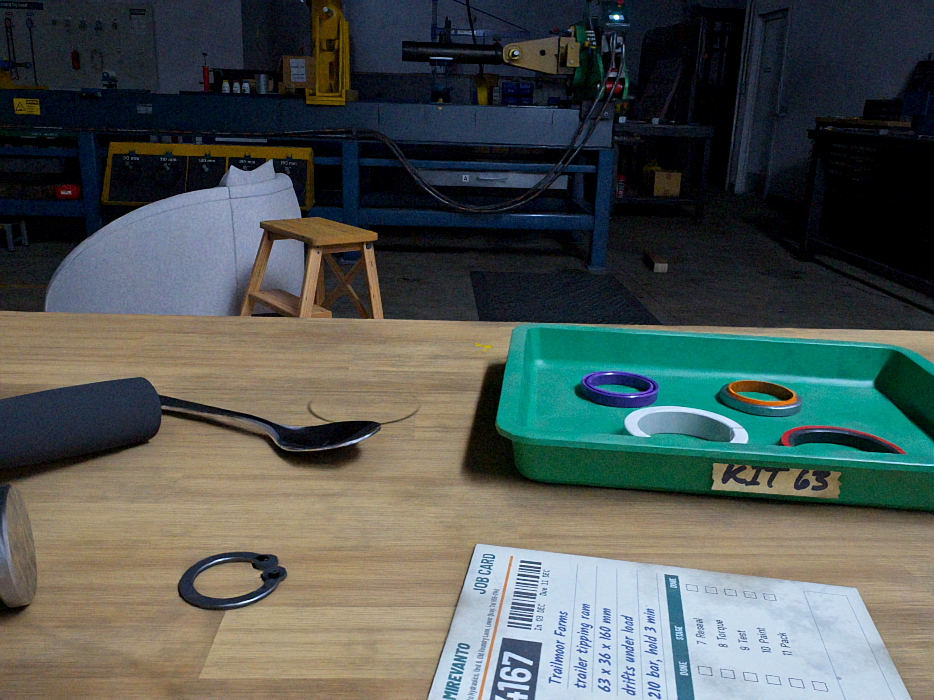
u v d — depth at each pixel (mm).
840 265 5731
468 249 5840
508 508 371
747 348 545
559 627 287
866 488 375
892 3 6837
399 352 589
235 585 306
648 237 6636
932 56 6274
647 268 5392
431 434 449
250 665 264
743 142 10101
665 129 7268
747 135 10078
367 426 420
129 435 408
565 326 558
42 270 4726
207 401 484
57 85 10540
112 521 348
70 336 599
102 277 2875
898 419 483
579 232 6202
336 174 7204
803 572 328
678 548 342
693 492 387
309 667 264
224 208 2864
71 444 384
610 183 5176
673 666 269
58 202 5066
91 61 10413
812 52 8267
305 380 525
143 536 337
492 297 4423
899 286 5110
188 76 10618
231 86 7440
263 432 443
